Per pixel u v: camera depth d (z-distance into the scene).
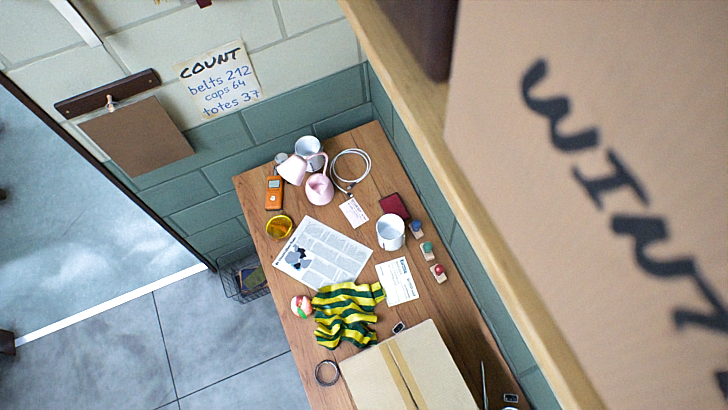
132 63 1.370
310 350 1.598
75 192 2.942
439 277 1.643
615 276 0.222
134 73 1.400
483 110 0.283
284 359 2.436
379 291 1.646
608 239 0.216
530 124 0.239
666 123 0.157
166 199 1.957
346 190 1.829
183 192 1.962
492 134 0.285
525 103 0.234
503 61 0.239
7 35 1.170
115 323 2.584
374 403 1.302
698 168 0.153
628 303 0.221
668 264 0.183
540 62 0.209
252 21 1.408
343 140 1.921
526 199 0.277
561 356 0.304
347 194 1.811
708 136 0.144
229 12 1.354
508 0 0.213
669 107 0.154
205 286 2.628
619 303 0.229
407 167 1.808
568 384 0.297
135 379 2.455
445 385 1.306
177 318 2.568
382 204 1.782
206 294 2.609
